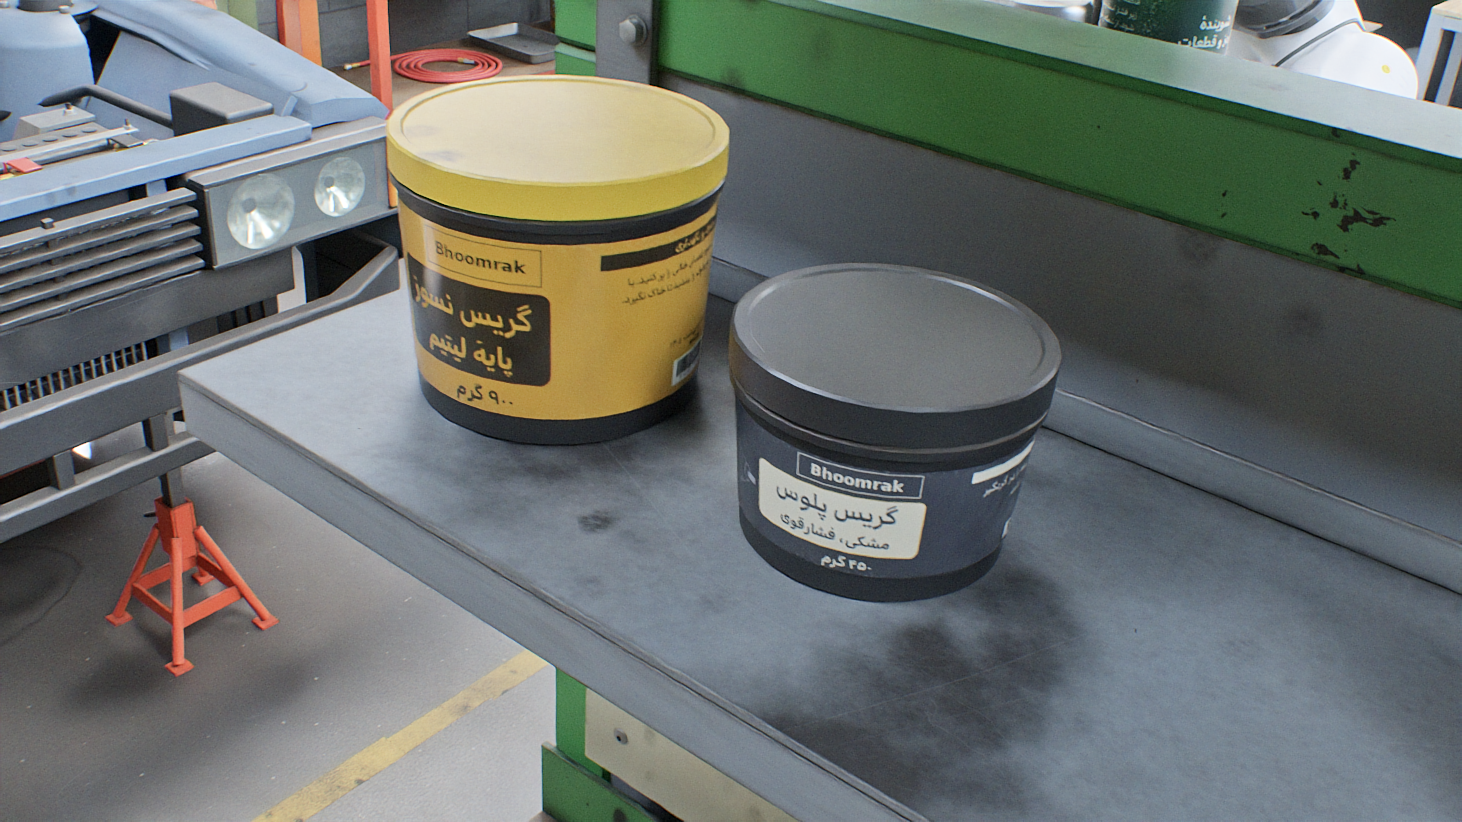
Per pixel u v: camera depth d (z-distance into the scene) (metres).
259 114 2.068
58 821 2.033
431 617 2.499
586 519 0.472
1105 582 0.457
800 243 0.646
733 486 0.495
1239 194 0.501
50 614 2.443
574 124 0.511
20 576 2.531
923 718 0.394
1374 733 0.399
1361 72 1.085
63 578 2.534
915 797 0.367
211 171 1.941
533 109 0.524
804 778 0.386
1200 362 0.538
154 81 2.252
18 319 1.752
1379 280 0.482
